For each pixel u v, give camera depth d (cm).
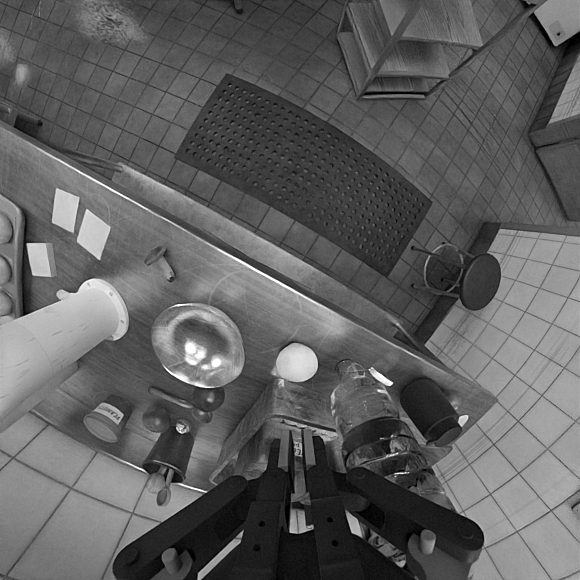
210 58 74.6
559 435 40.2
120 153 86.2
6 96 55.3
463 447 69.7
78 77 63.7
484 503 47.3
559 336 55.4
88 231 24.7
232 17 66.1
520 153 103.7
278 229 112.0
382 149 101.4
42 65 55.0
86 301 23.3
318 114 92.7
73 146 78.3
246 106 86.9
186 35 66.9
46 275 24.5
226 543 5.2
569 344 50.5
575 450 33.9
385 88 83.6
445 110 93.5
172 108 82.5
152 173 93.6
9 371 10.7
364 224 114.0
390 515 5.2
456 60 80.6
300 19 70.0
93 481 25.9
